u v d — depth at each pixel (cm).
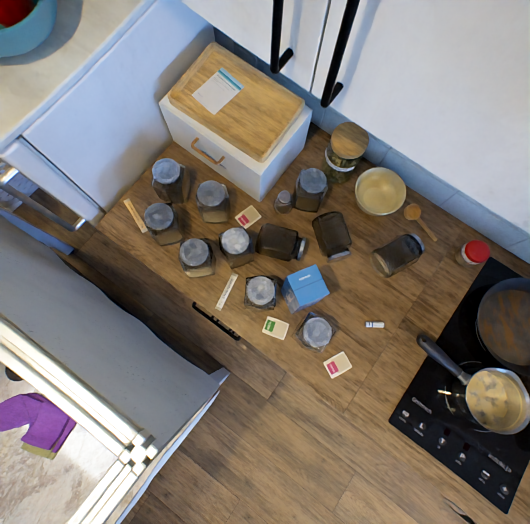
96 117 79.0
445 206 102.0
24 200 81.3
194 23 87.4
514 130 34.4
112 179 96.2
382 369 93.8
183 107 85.5
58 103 69.8
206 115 87.6
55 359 43.8
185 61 92.4
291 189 103.5
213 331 182.3
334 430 174.9
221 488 167.7
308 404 176.9
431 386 93.0
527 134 34.1
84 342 53.9
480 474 89.3
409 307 97.6
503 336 96.0
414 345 95.5
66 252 183.1
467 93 34.1
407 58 34.8
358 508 168.5
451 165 42.2
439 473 89.3
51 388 41.4
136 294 184.7
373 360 94.2
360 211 103.0
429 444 90.1
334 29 37.2
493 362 95.0
